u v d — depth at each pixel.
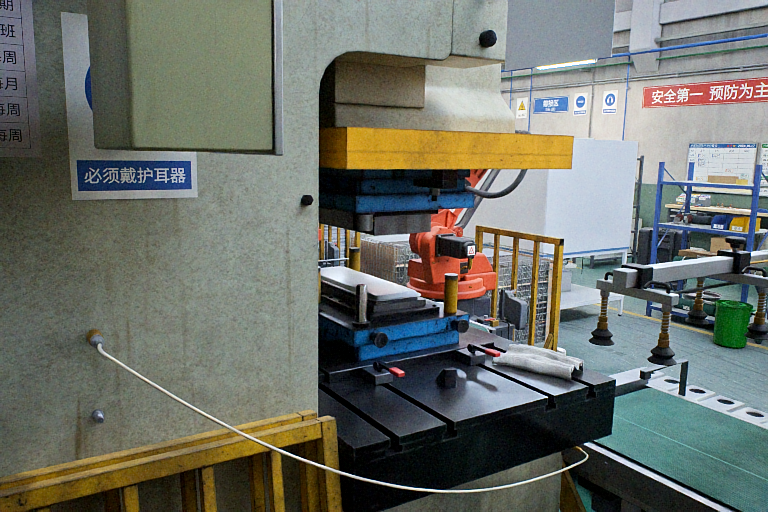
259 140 0.871
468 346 1.855
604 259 9.562
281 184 1.268
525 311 3.905
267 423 1.293
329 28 1.273
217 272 1.224
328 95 1.524
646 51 10.232
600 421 1.734
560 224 5.982
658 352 0.924
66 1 1.025
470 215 4.134
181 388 1.220
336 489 1.332
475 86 1.804
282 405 1.342
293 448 1.372
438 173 1.634
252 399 1.303
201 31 0.810
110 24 0.841
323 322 1.859
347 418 1.456
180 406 1.225
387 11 1.337
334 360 1.762
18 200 1.030
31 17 1.002
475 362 1.837
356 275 2.138
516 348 1.921
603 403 1.729
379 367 1.674
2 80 0.994
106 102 0.906
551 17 1.353
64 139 1.052
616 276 0.945
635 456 1.817
